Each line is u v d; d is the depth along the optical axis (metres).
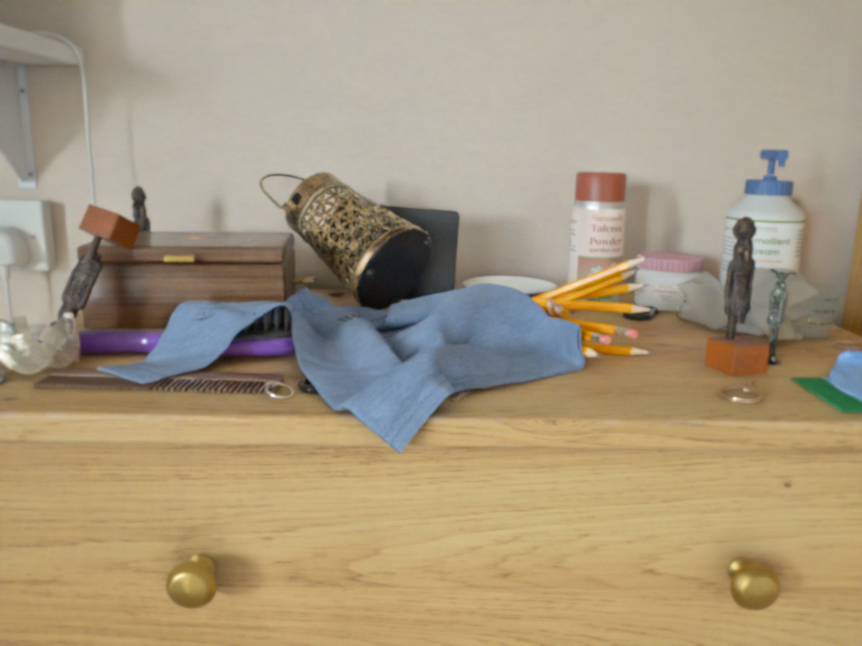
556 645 0.543
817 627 0.545
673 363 0.623
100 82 0.876
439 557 0.524
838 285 0.954
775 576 0.502
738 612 0.540
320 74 0.880
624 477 0.512
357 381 0.535
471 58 0.879
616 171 0.914
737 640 0.546
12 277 0.928
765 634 0.545
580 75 0.886
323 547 0.520
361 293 0.751
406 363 0.505
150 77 0.876
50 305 0.938
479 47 0.876
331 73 0.880
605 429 0.491
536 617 0.537
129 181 0.904
